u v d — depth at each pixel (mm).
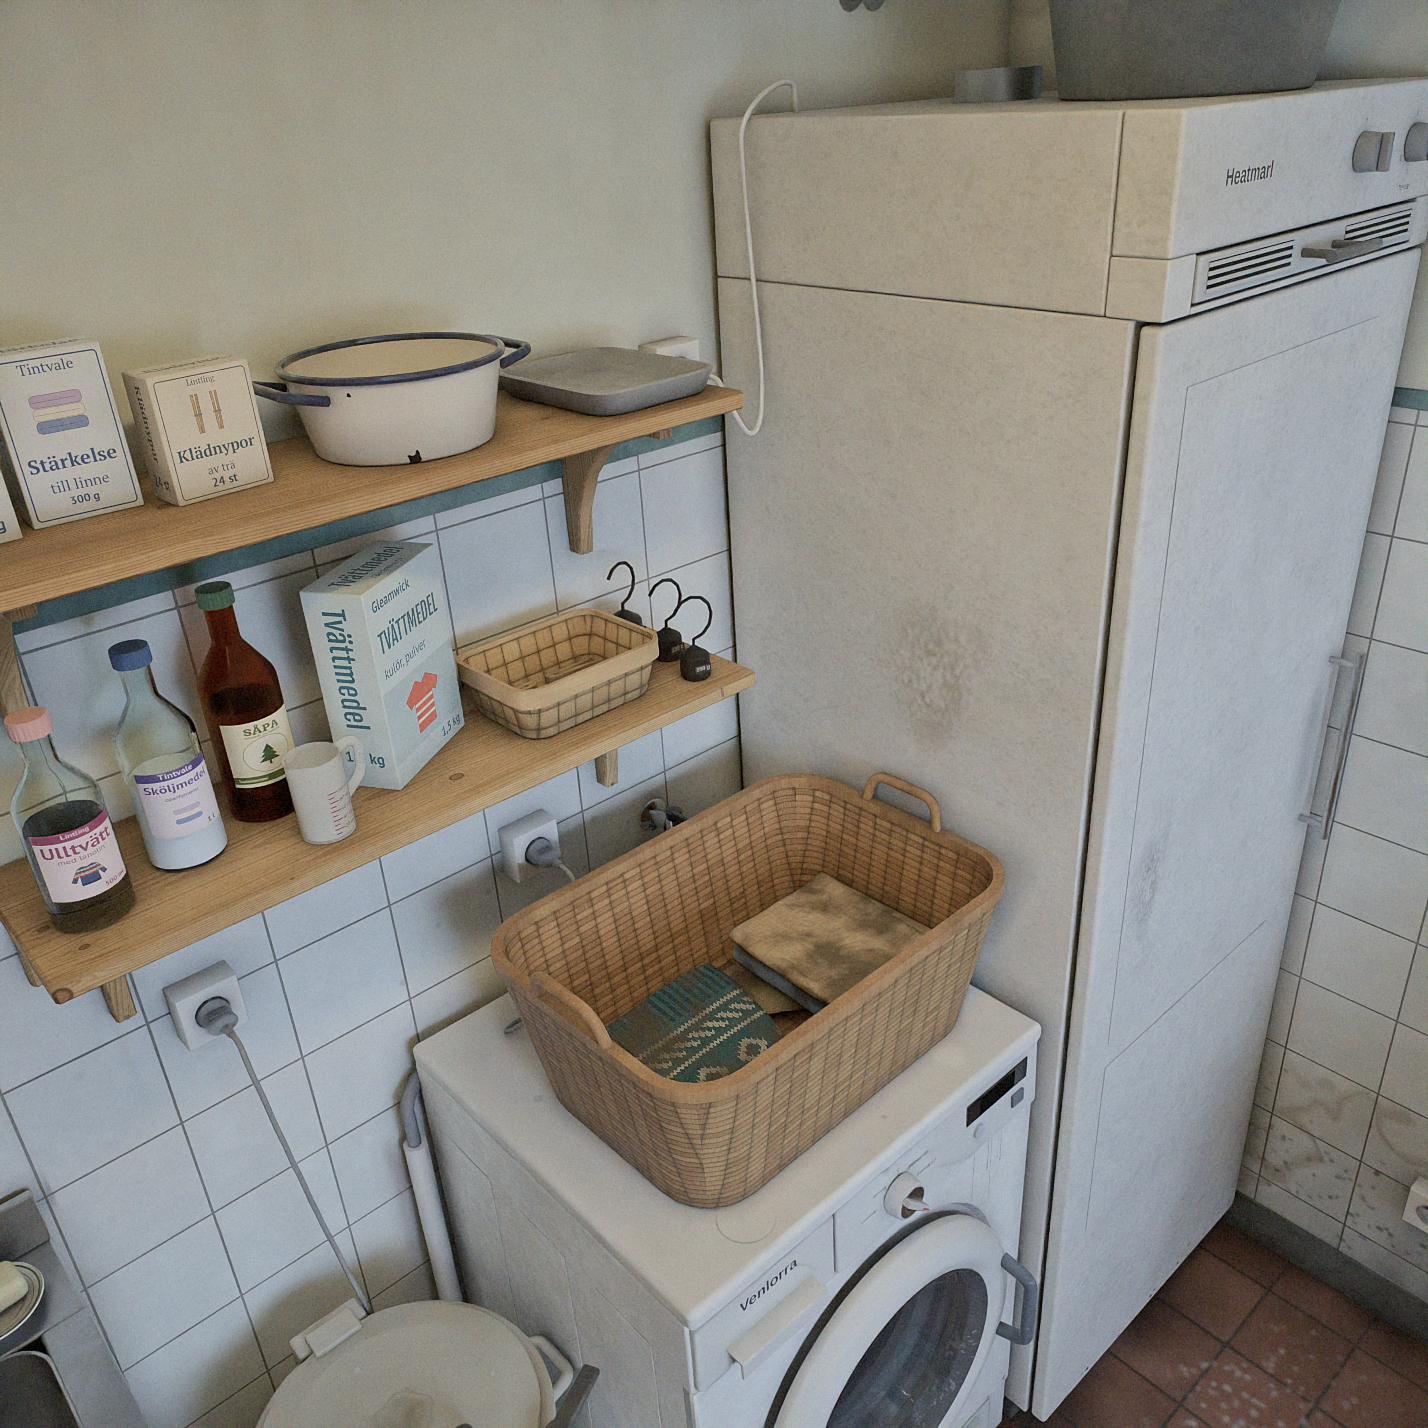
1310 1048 2034
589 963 1551
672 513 1655
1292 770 1753
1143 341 1170
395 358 1283
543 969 1503
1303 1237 2176
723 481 1700
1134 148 1110
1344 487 1559
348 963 1526
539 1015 1370
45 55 1028
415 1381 1450
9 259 1056
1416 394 1566
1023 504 1335
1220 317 1217
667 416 1288
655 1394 1379
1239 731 1576
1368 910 1870
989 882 1521
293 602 1328
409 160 1263
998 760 1494
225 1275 1548
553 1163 1417
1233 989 1877
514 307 1397
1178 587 1335
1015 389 1292
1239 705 1550
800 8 1538
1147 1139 1825
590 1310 1445
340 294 1258
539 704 1336
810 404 1519
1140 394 1191
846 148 1345
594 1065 1316
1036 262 1222
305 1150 1571
